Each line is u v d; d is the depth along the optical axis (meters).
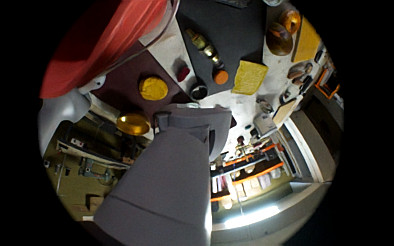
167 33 0.154
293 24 0.103
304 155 1.342
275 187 2.081
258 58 0.222
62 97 0.079
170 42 0.172
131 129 0.354
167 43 0.172
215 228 1.270
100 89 0.209
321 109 1.828
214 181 2.759
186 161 0.054
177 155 0.055
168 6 0.108
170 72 0.233
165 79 0.246
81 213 0.471
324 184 0.624
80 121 1.036
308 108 2.534
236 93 0.323
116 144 1.667
